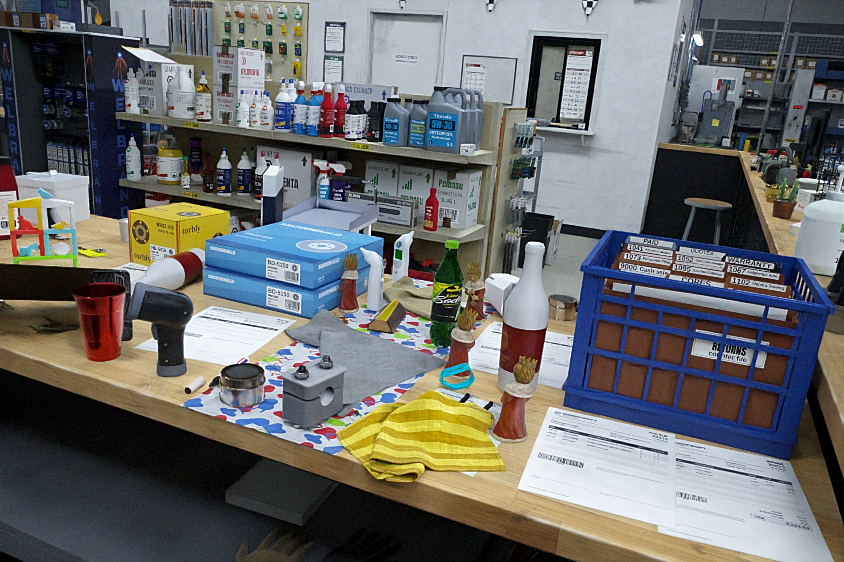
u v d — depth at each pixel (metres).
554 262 5.530
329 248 1.640
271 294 1.555
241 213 4.060
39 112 4.513
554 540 0.882
